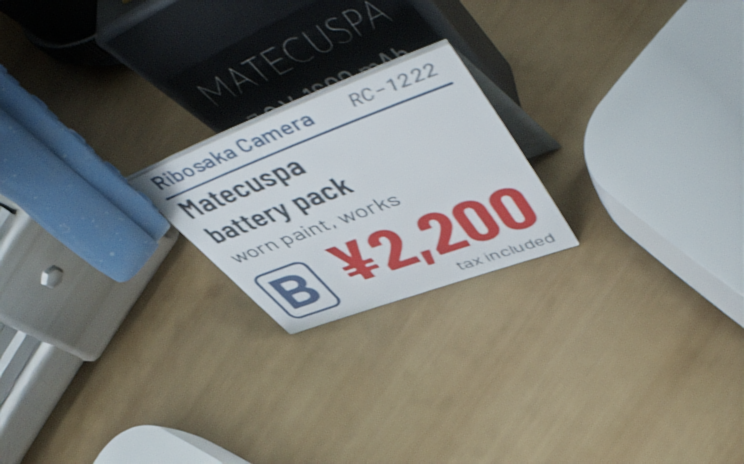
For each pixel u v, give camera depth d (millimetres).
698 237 128
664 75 136
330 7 133
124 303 189
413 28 138
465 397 155
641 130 136
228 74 143
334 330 171
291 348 175
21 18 206
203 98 147
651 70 137
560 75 161
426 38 140
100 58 214
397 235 153
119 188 135
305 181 144
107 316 188
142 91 215
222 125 154
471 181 142
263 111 152
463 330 158
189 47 137
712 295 132
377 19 136
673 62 136
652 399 140
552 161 158
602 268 149
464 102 129
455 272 159
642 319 144
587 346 147
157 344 191
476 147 136
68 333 184
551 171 157
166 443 166
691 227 129
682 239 129
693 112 132
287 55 141
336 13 134
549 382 149
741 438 132
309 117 133
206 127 201
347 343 169
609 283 148
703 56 134
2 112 114
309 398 170
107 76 223
